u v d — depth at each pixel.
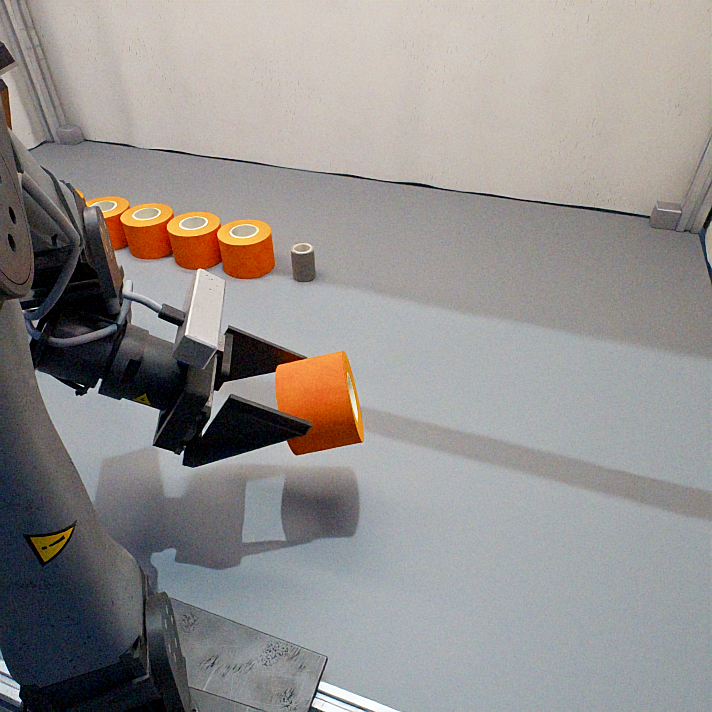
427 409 0.655
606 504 0.554
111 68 1.204
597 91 0.927
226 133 1.210
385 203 1.071
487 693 0.426
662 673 0.436
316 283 0.860
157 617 0.311
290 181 1.152
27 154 0.289
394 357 0.726
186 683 0.342
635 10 0.845
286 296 0.834
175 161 1.238
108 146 1.311
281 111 1.130
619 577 0.496
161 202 1.081
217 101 1.170
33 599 0.242
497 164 1.059
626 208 1.031
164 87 1.194
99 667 0.276
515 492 0.566
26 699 0.271
